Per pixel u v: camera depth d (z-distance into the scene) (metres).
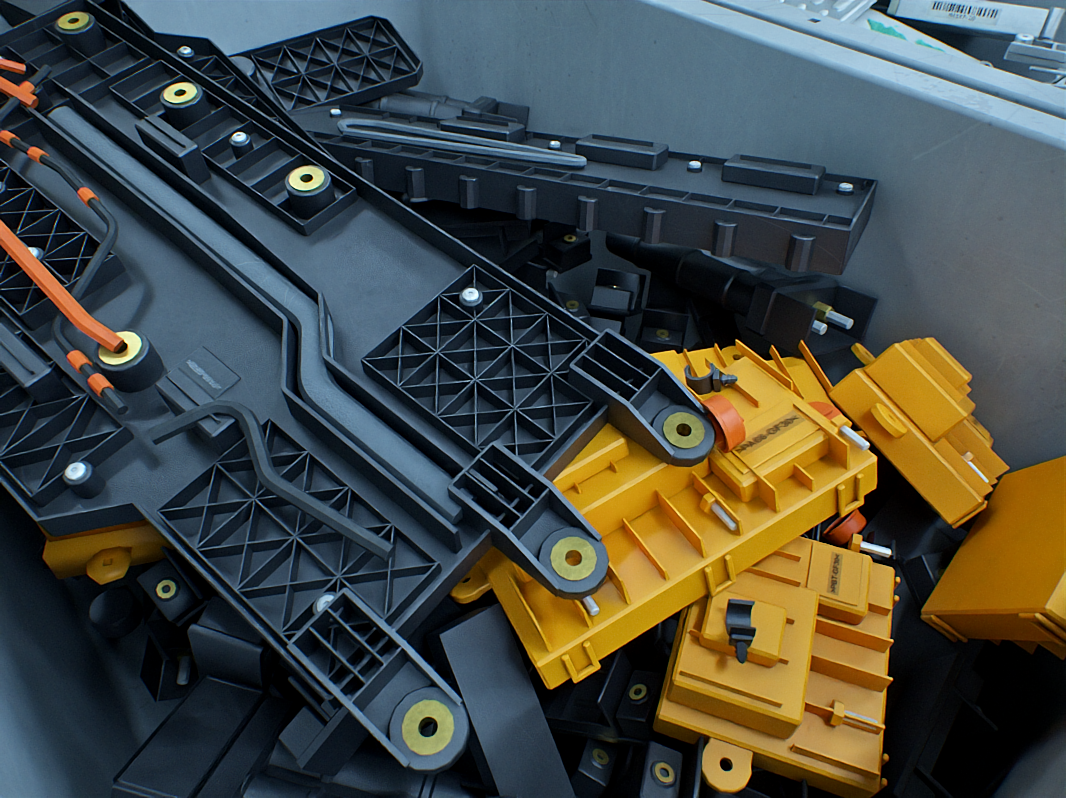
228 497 0.454
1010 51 1.112
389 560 0.423
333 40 0.958
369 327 0.524
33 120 0.620
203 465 0.465
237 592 0.410
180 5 0.955
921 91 0.610
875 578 0.528
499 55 0.986
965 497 0.567
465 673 0.447
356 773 0.472
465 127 0.772
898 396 0.597
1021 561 0.487
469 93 1.069
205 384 0.496
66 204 0.584
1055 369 0.614
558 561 0.423
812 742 0.463
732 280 0.723
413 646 0.465
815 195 0.646
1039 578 0.456
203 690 0.500
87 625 0.936
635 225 0.634
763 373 0.526
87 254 0.545
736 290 0.717
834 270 0.575
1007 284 0.616
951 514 0.573
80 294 0.498
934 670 0.546
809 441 0.474
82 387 0.479
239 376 0.501
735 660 0.463
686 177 0.685
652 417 0.480
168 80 0.667
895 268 0.684
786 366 0.665
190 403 0.453
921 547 0.636
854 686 0.483
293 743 0.440
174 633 0.695
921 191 0.639
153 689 0.676
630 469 0.479
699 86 0.767
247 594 0.417
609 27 0.826
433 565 0.423
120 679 0.905
